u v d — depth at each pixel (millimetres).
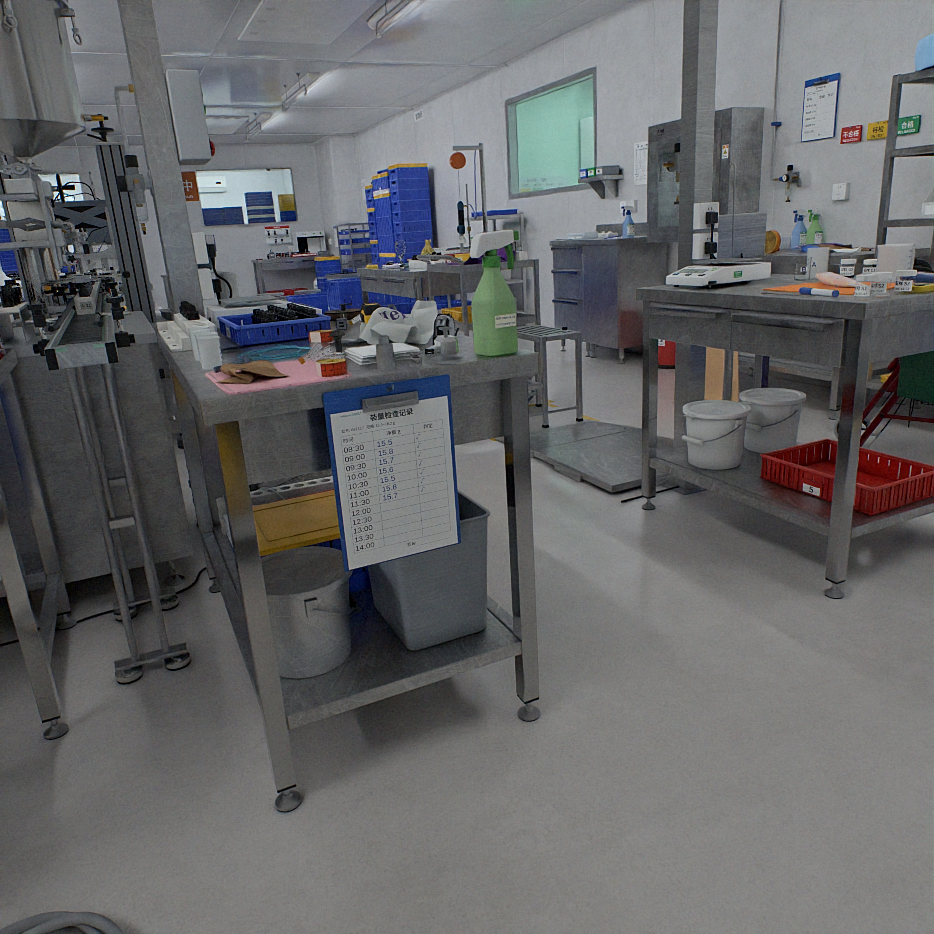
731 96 4636
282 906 1187
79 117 2308
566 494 2913
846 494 1919
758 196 4576
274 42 5695
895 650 1762
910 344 1943
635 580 2184
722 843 1253
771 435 2584
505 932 1119
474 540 1497
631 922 1122
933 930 1080
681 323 2346
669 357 5170
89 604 2252
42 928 1146
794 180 4302
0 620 2187
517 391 1377
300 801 1401
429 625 1509
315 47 5919
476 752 1508
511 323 1336
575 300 5807
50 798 1456
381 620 1649
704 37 2399
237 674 1835
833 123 4026
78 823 1387
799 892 1154
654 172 4975
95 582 2400
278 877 1241
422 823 1336
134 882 1250
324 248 12007
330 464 1295
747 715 1567
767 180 4505
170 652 1867
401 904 1177
